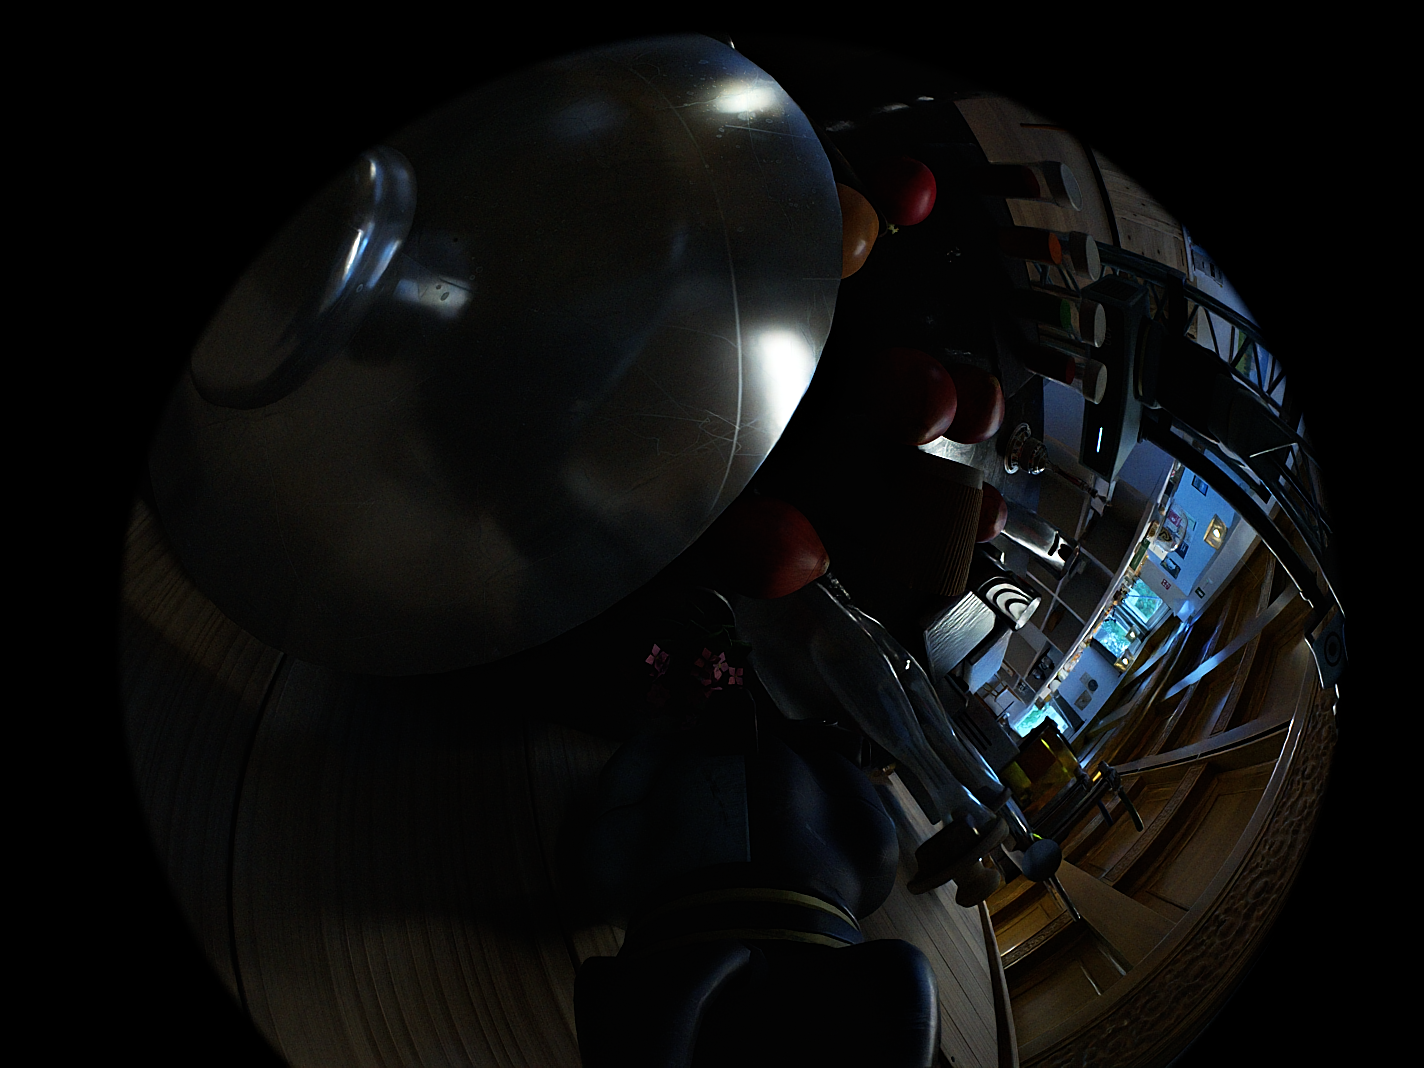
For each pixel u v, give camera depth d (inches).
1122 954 18.75
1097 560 54.52
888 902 14.33
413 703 4.65
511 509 2.05
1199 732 49.53
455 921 2.84
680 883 2.63
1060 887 9.86
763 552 7.97
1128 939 20.65
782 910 2.12
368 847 2.48
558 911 4.35
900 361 6.24
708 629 7.43
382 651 2.28
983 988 13.22
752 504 8.24
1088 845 78.23
